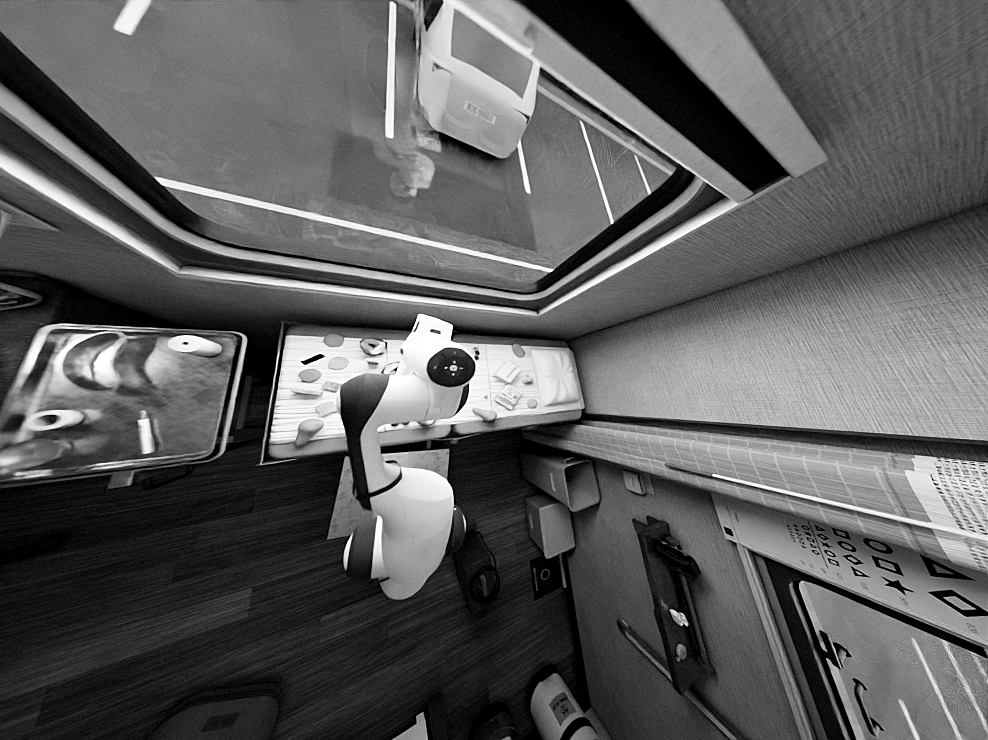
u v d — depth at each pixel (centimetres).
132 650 92.7
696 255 61.5
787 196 43.1
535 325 118.6
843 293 63.4
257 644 105.9
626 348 121.0
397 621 128.0
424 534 31.1
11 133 26.4
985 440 48.1
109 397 52.5
